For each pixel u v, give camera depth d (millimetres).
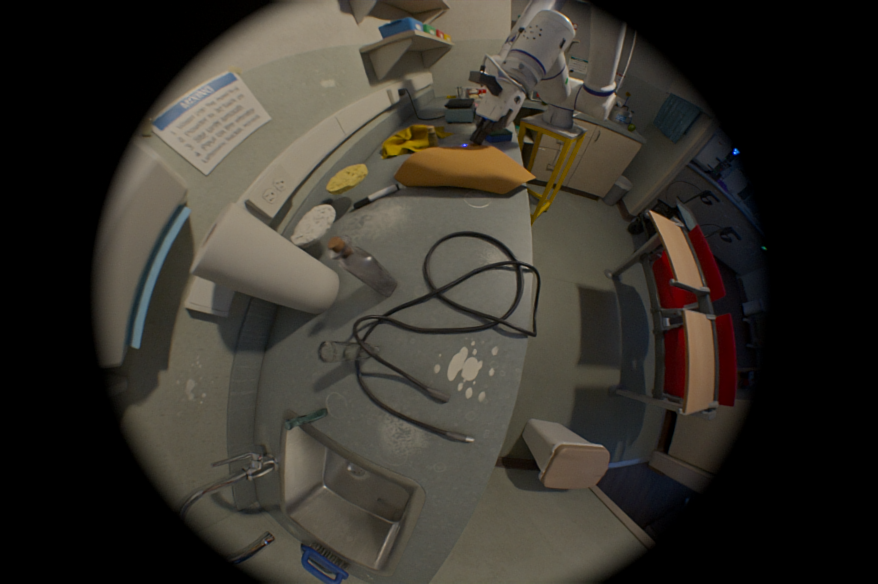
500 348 224
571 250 1134
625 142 557
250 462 147
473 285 262
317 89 209
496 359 220
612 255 1040
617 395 703
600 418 693
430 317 258
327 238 369
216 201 150
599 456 354
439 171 302
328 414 230
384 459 192
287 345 291
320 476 289
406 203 354
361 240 340
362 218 366
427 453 189
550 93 199
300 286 220
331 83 228
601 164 852
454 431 195
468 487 158
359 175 309
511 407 193
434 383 224
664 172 481
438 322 253
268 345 303
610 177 905
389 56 255
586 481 321
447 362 231
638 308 852
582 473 345
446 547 107
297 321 305
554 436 560
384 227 340
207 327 173
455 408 207
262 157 199
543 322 1015
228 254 109
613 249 1053
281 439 218
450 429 197
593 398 761
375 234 338
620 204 1130
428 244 303
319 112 259
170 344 97
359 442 207
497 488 504
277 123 185
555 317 1007
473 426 194
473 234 288
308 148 274
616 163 758
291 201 314
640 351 750
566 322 979
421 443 196
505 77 170
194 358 141
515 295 245
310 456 272
